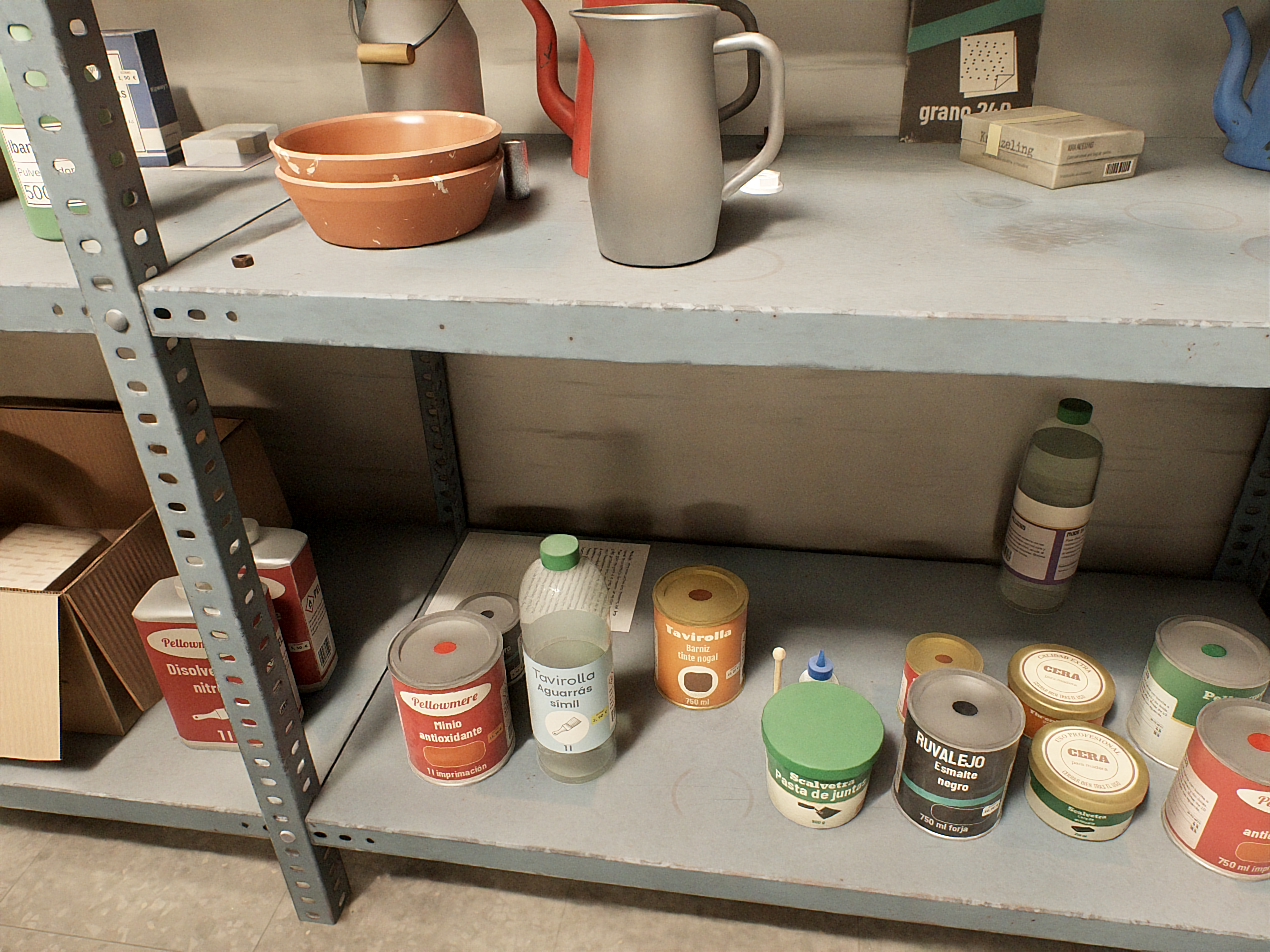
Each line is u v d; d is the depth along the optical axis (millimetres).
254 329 615
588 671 836
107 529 1313
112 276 608
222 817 902
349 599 1169
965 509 1186
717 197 608
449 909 976
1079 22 895
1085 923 782
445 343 597
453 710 862
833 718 855
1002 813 868
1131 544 1174
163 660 899
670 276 603
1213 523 1141
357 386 1237
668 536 1281
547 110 836
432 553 1248
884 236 663
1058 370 540
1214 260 601
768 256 632
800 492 1212
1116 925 778
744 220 706
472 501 1304
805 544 1252
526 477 1269
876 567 1196
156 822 924
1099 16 890
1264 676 848
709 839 853
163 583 909
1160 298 547
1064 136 742
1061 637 1073
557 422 1217
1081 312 532
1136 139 762
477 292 586
